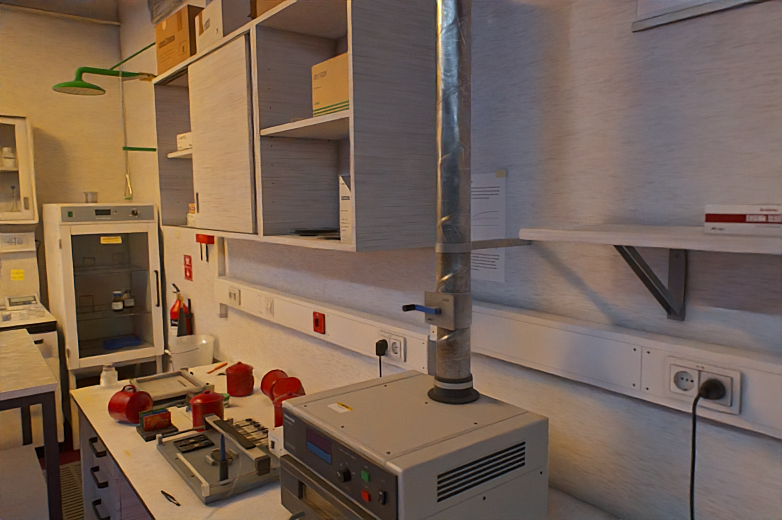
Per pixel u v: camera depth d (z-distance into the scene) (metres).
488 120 1.604
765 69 1.066
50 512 2.441
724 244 0.870
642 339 1.212
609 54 1.305
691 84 1.170
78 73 3.196
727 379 1.072
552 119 1.437
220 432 2.198
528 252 1.526
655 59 1.224
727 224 0.938
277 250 2.700
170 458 1.985
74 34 4.446
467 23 1.278
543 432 1.242
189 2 3.362
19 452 3.348
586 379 1.327
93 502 2.718
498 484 1.166
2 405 2.311
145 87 4.187
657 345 1.187
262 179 2.009
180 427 2.325
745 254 1.113
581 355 1.330
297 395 2.278
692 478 1.072
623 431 1.345
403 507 1.019
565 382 1.463
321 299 2.408
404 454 1.079
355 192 1.553
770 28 1.056
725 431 1.166
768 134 1.069
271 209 2.038
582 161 1.378
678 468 1.248
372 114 1.567
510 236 1.571
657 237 0.950
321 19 1.899
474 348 1.607
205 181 2.448
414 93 1.648
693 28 1.160
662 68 1.213
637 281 1.290
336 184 2.189
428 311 1.342
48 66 4.361
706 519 1.210
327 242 1.684
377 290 2.084
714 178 1.147
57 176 4.446
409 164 1.656
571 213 1.413
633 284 1.298
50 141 4.402
